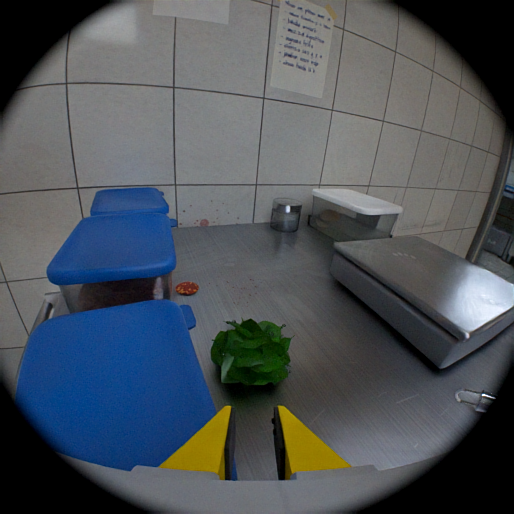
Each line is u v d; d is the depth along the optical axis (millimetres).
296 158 641
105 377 147
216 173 577
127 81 431
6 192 419
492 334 275
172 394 143
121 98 440
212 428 95
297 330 305
